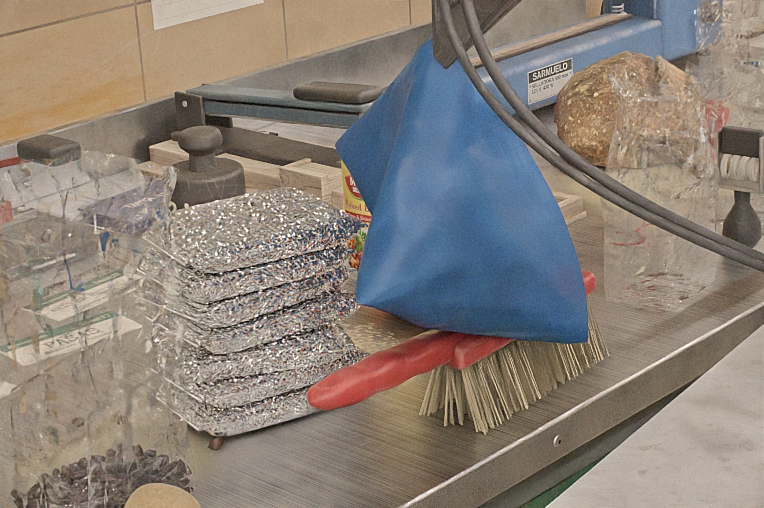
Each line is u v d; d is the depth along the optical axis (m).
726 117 1.533
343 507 1.013
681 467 0.963
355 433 1.106
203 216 1.110
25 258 1.421
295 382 1.120
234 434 1.106
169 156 1.670
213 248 1.054
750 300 1.282
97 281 1.395
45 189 1.624
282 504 1.021
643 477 0.954
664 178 1.572
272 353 1.099
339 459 1.073
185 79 1.779
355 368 1.017
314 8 1.894
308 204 1.123
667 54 1.930
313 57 1.849
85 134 1.646
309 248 1.085
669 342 1.216
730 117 1.750
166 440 1.112
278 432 1.114
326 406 0.993
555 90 1.797
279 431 1.115
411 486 1.033
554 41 1.830
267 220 1.095
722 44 2.048
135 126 1.689
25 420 1.153
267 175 1.576
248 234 1.072
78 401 1.178
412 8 2.011
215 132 1.439
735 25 2.200
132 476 1.003
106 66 1.701
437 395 1.120
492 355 1.111
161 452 1.096
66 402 1.177
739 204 1.372
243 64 1.834
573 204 1.465
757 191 1.356
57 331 1.297
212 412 1.103
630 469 0.964
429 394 1.114
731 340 1.252
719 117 1.528
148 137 1.703
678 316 1.261
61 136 1.626
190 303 1.084
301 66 1.838
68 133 1.631
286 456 1.081
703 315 1.260
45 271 1.429
